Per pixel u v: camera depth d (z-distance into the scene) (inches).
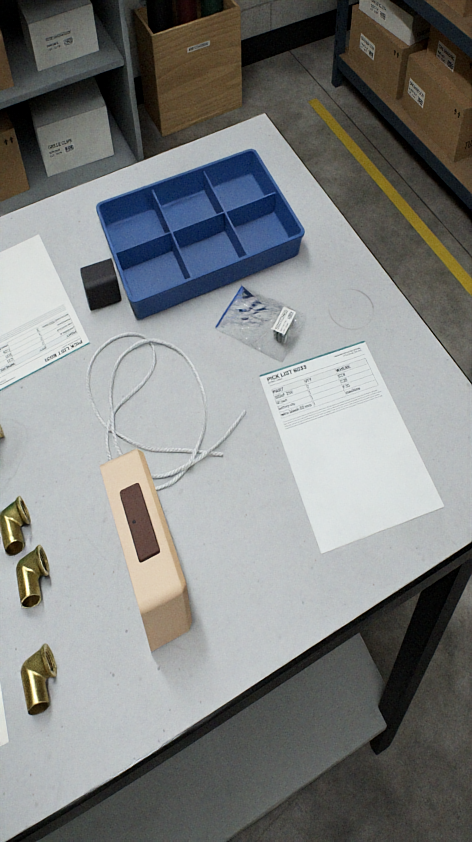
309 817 51.54
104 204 36.08
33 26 77.32
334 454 28.42
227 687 23.38
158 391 30.65
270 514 27.00
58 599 25.35
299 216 37.04
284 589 25.26
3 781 21.91
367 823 51.13
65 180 89.91
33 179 90.30
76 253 35.98
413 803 51.75
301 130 101.35
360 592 25.10
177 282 34.29
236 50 98.85
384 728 48.40
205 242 35.90
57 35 79.38
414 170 95.11
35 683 22.86
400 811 51.48
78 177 90.17
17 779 21.94
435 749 53.85
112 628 24.67
